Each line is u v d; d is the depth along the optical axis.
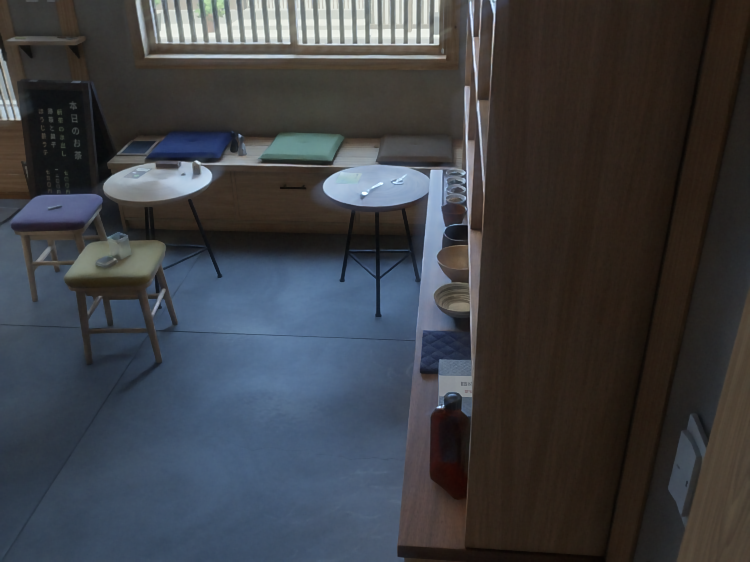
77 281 2.875
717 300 0.787
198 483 2.485
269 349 3.155
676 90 0.878
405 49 4.016
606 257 0.994
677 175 0.929
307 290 3.579
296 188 3.907
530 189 0.957
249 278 3.693
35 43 4.010
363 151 4.032
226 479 2.498
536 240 0.991
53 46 4.141
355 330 3.269
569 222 0.974
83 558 2.226
